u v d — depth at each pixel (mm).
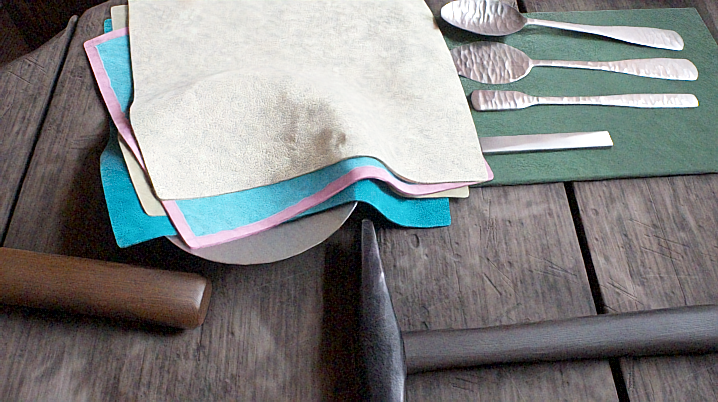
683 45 461
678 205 387
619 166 395
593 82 436
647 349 314
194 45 435
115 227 315
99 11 461
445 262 357
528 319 339
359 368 297
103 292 310
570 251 364
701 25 476
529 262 359
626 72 442
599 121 416
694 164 399
